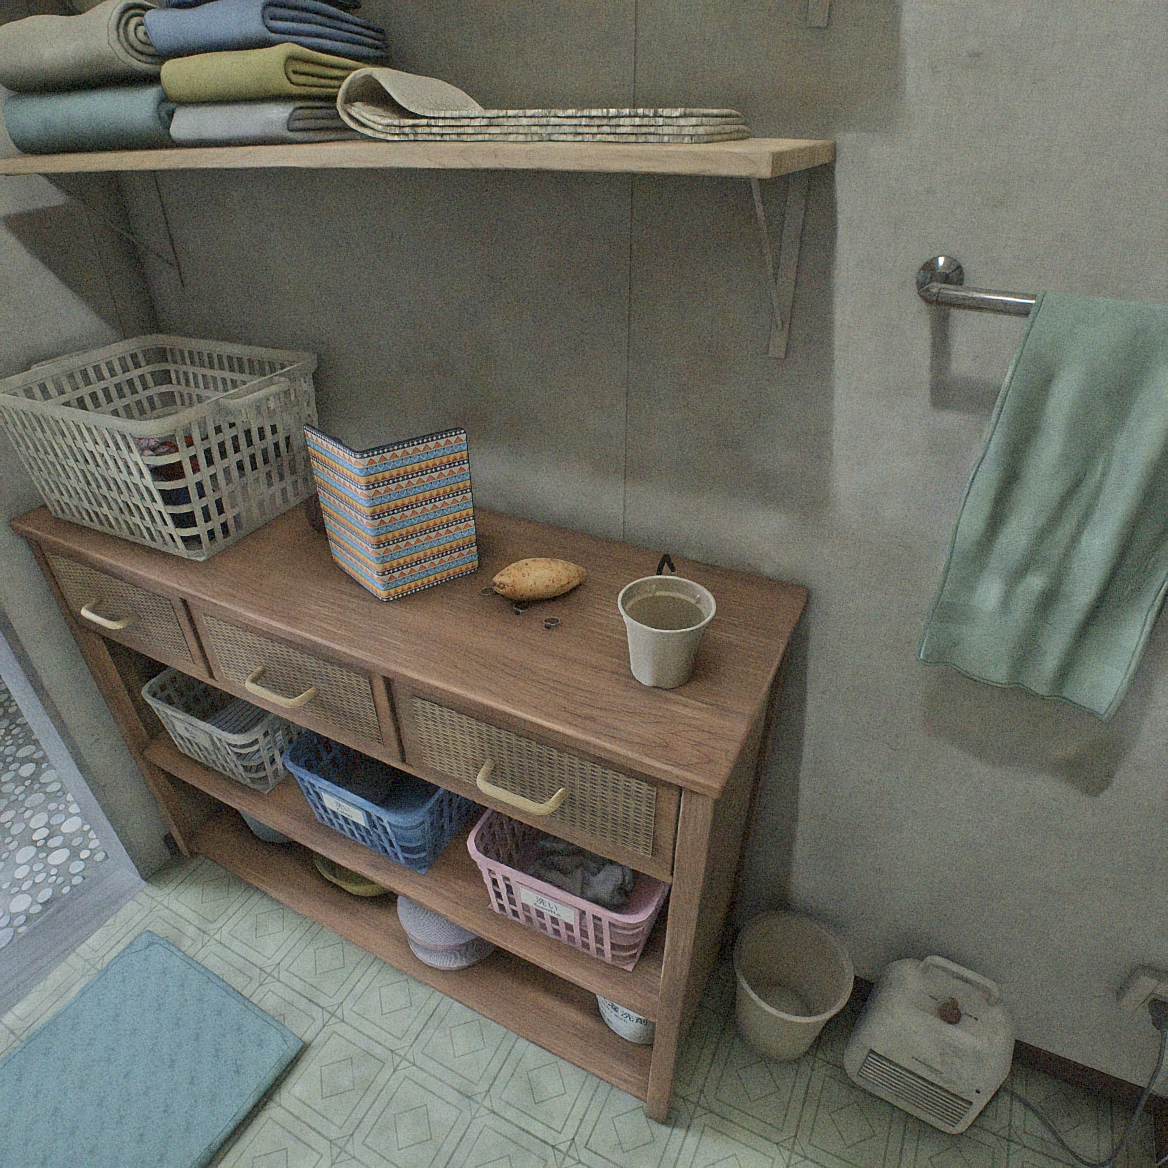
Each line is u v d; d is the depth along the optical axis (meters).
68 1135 1.031
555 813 0.770
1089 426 0.575
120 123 0.718
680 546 0.932
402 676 0.754
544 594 0.831
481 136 0.587
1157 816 0.812
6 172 0.813
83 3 0.923
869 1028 1.031
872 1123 1.066
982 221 0.614
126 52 0.677
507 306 0.871
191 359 1.187
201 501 0.896
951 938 1.060
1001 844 0.934
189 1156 1.017
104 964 1.277
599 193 0.754
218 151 0.659
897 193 0.633
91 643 1.163
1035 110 0.558
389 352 0.989
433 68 0.763
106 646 1.191
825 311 0.712
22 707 1.217
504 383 0.929
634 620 0.743
